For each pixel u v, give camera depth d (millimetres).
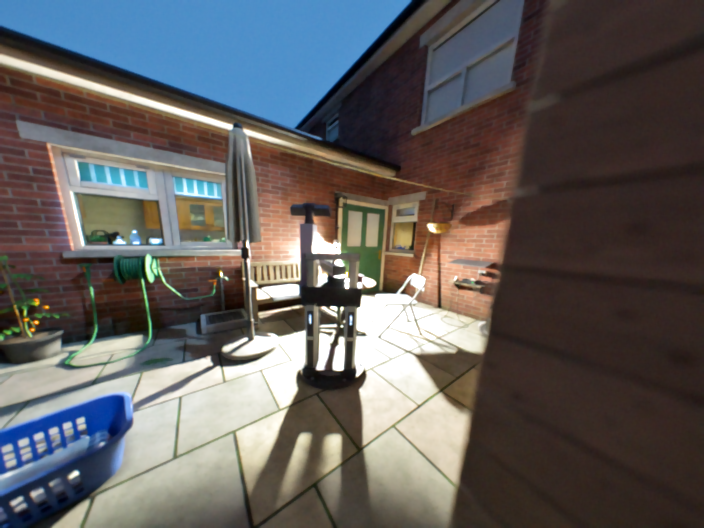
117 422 989
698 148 163
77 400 1216
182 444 980
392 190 3651
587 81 204
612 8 189
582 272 218
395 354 1814
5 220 1534
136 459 909
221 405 1212
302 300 1301
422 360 1735
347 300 1299
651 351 188
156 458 915
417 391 1374
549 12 221
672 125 171
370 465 914
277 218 2670
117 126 1759
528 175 246
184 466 887
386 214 3765
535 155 240
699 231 166
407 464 923
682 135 168
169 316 2210
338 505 774
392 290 3860
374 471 891
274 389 1352
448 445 1015
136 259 1815
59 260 1714
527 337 260
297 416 1154
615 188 196
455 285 2780
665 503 190
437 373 1569
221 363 1613
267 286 2761
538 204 241
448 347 1964
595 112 202
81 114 1641
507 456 290
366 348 1899
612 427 211
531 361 259
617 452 210
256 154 2397
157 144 1917
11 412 1122
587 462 228
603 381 213
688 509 180
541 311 247
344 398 1294
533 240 248
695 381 173
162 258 2088
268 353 1768
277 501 780
